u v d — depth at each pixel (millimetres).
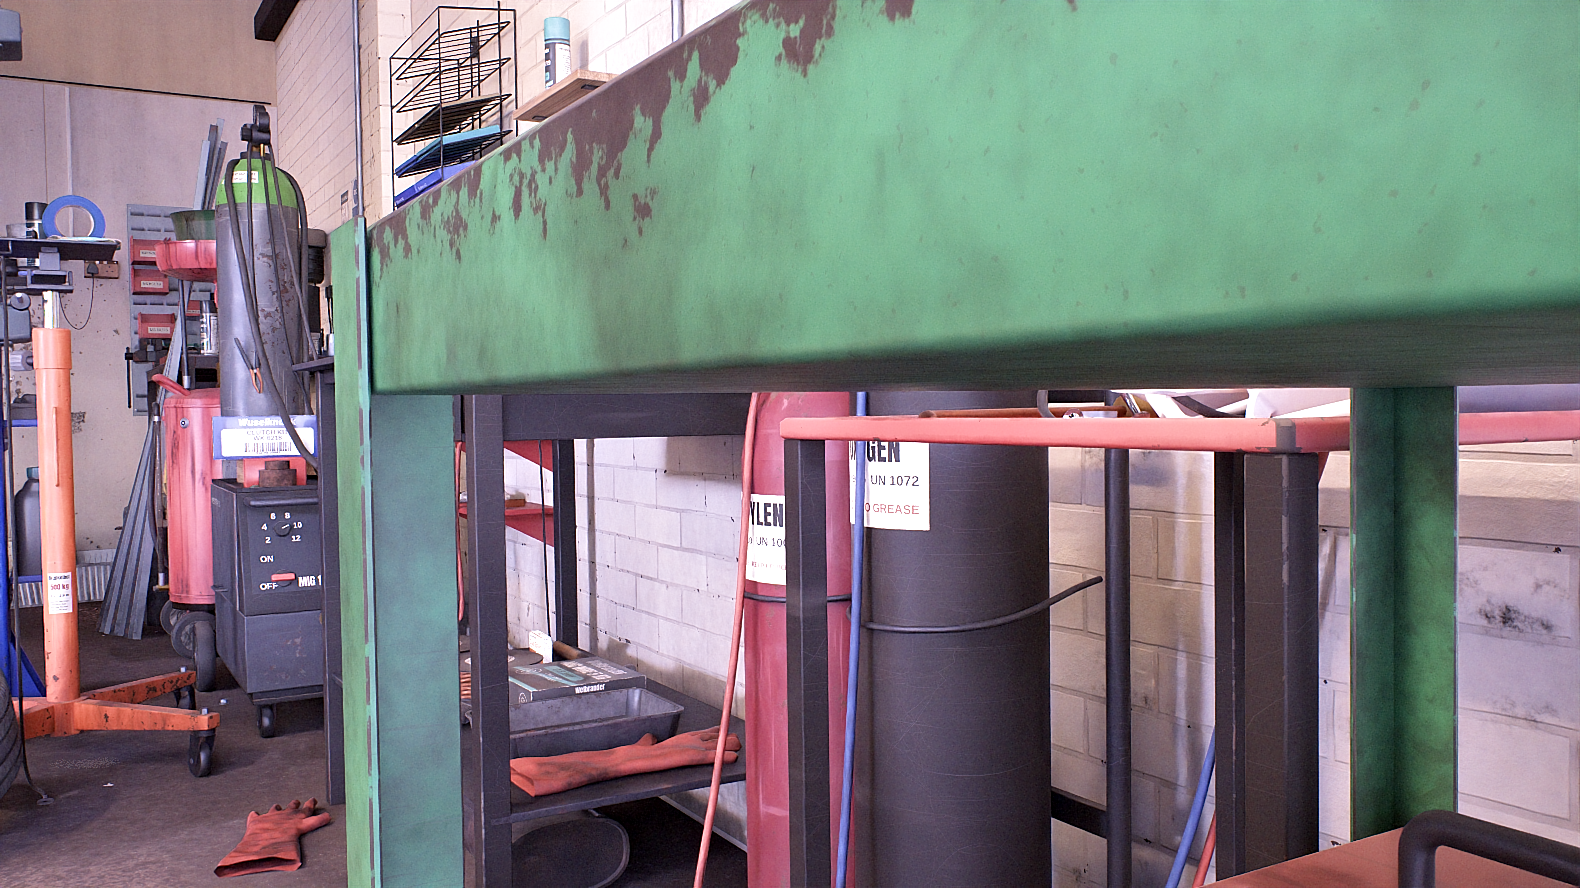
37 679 3516
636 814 2493
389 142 4120
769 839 1451
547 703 2083
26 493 3413
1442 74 74
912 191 119
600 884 2097
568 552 2820
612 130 181
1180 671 1379
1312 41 81
